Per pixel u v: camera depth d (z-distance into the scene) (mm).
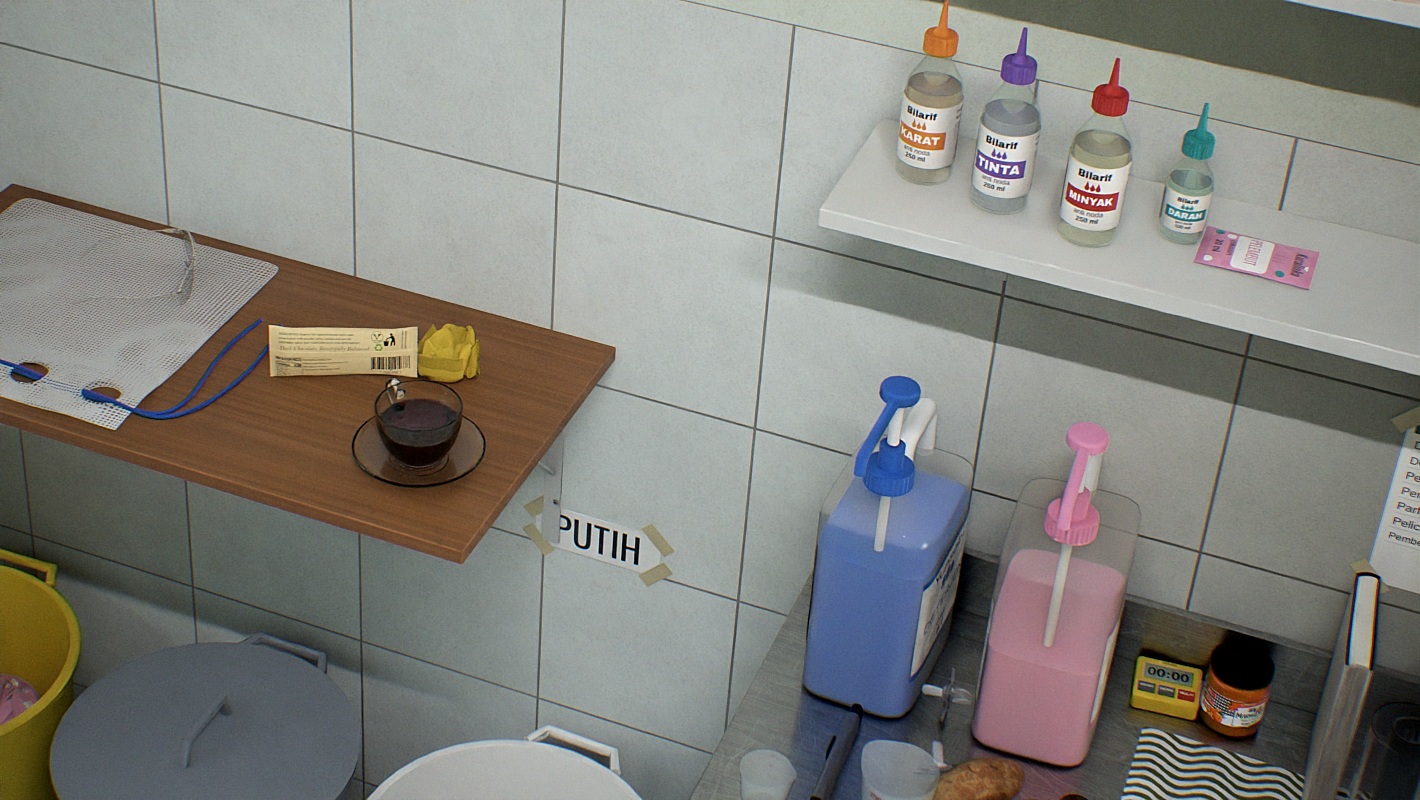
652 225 2509
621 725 2901
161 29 2631
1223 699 2411
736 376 2566
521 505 2782
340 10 2525
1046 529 2264
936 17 2261
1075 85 2241
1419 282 2127
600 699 2892
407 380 2531
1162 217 2158
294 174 2662
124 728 2827
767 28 2337
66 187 2806
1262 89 2171
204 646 2971
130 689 2890
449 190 2589
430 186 2597
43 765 2942
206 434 2429
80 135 2756
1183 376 2354
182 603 3099
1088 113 2250
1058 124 2268
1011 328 2403
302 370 2514
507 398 2513
